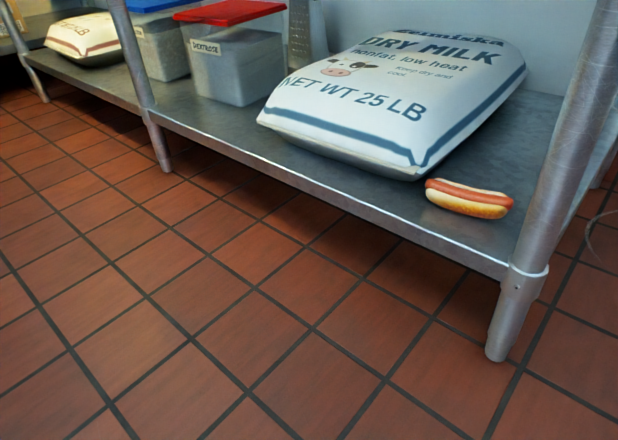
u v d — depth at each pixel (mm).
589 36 353
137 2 1135
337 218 944
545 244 473
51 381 650
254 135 874
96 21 1408
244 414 587
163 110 1022
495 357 619
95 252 899
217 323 722
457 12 1051
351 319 711
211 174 1139
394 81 724
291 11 1149
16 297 804
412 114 624
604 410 561
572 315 689
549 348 642
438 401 585
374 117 649
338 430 561
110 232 954
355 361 645
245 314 734
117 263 865
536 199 455
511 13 970
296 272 812
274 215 968
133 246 907
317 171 739
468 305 720
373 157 656
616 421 549
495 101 780
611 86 360
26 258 897
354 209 676
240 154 835
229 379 633
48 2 2233
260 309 742
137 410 602
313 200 1008
